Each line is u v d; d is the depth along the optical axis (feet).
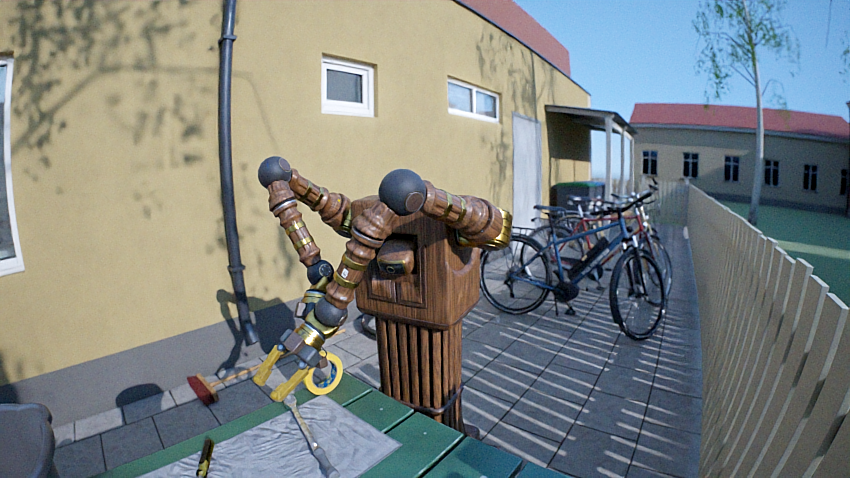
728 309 4.523
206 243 6.472
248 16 6.259
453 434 2.298
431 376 3.422
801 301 1.760
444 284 2.985
